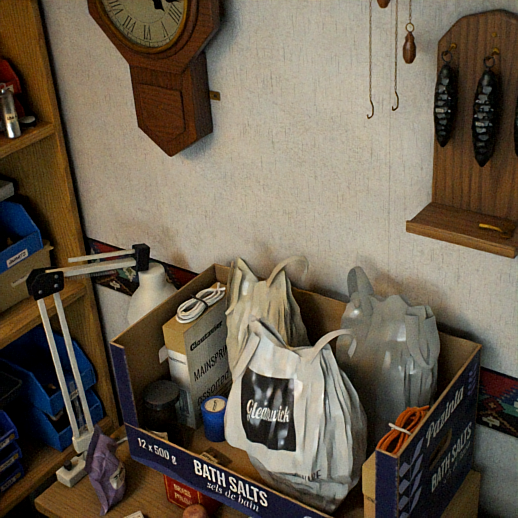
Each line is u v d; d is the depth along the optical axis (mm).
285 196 1543
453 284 1409
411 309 1356
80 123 1796
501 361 1421
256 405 1361
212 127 1574
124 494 1694
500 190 1252
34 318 1882
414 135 1326
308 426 1311
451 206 1314
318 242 1546
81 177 1877
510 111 1188
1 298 1892
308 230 1547
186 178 1678
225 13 1438
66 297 1948
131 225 1848
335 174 1453
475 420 1464
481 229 1244
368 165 1403
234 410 1379
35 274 1548
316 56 1368
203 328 1586
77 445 1732
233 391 1382
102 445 1655
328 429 1309
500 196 1256
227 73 1495
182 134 1558
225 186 1623
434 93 1273
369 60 1314
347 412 1308
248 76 1470
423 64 1262
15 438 1945
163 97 1536
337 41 1333
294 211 1547
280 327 1497
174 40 1428
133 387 1553
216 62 1498
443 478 1387
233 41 1455
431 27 1229
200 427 1658
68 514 1659
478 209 1288
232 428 1387
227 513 1632
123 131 1726
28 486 2000
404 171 1367
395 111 1327
